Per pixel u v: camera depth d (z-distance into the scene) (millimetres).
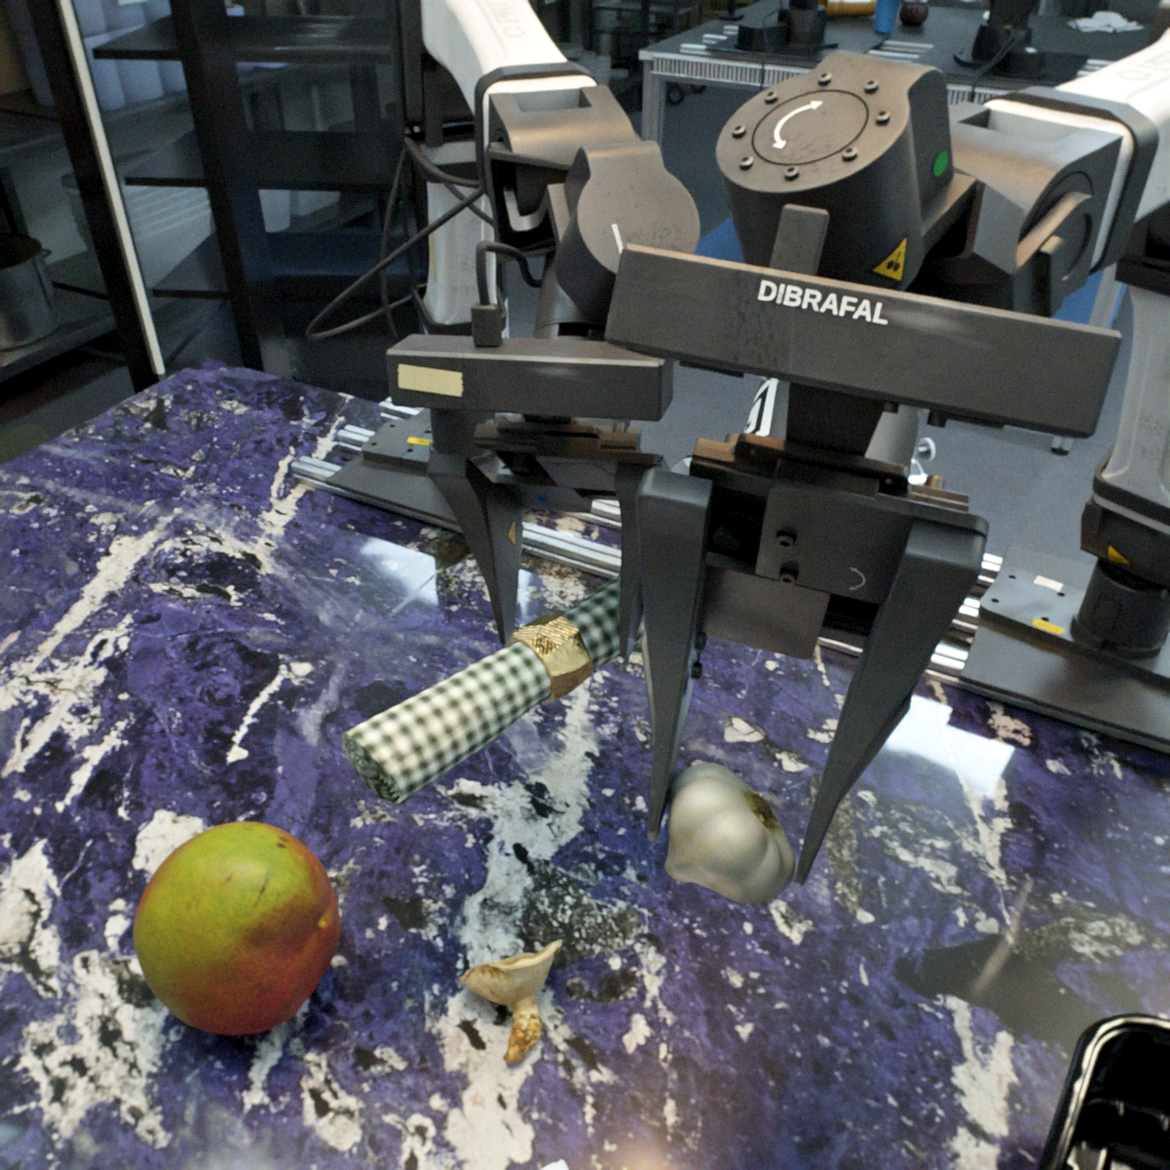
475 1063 587
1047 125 403
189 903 529
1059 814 730
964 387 262
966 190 345
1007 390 260
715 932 654
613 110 564
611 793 744
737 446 312
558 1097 572
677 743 353
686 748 779
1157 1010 613
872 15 3256
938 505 303
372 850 704
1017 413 260
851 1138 555
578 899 674
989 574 928
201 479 1078
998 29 2552
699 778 349
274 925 531
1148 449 673
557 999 618
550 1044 596
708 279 273
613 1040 598
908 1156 548
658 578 323
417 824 722
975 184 347
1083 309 3141
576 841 710
